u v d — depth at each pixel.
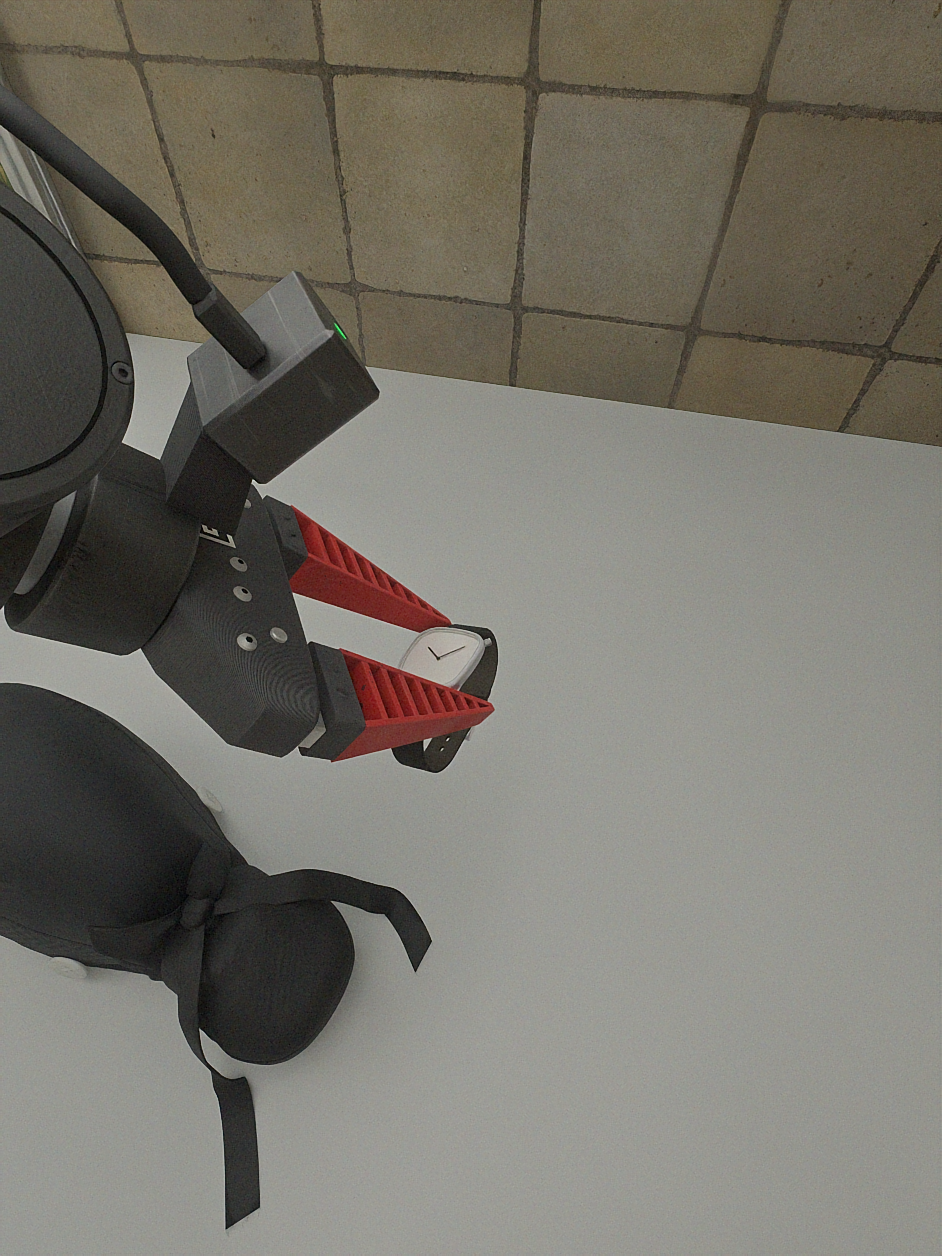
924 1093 0.352
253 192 0.669
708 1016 0.373
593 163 0.584
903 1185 0.328
